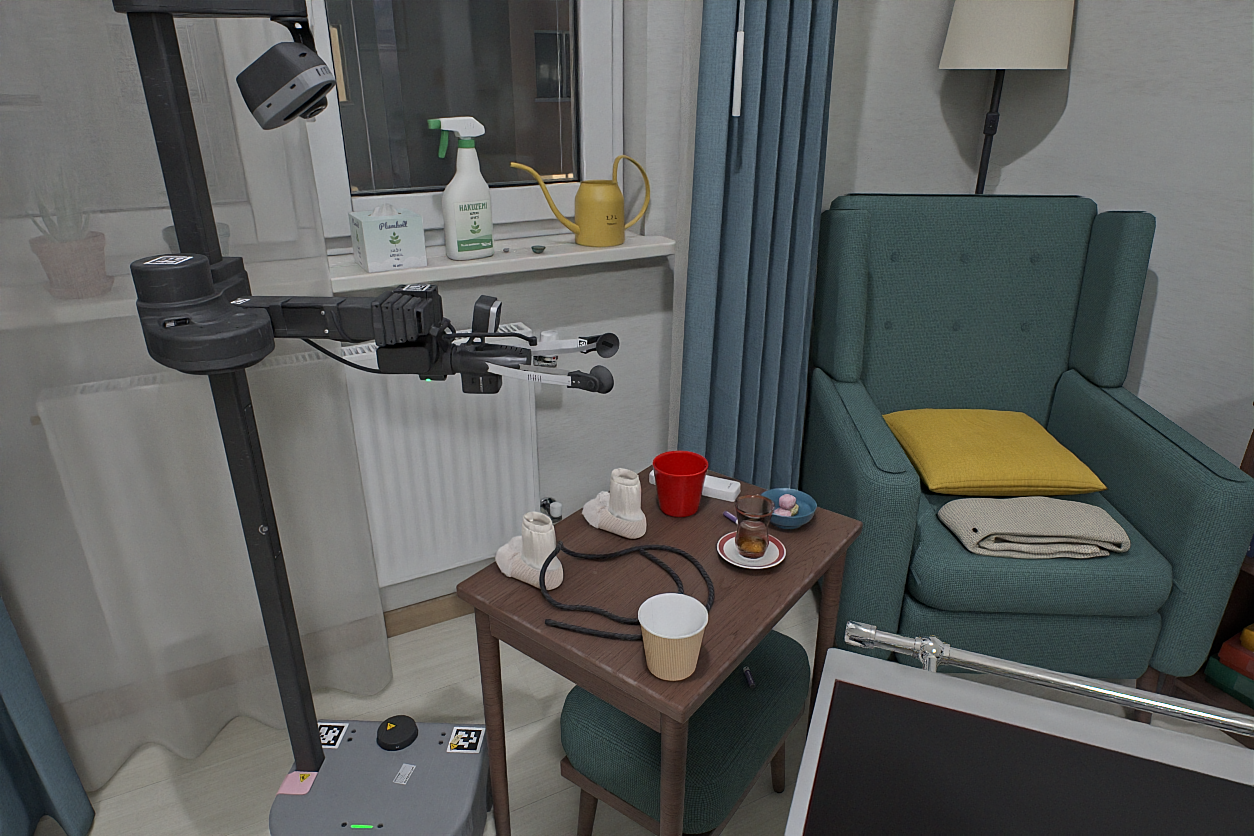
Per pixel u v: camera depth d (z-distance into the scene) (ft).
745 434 5.953
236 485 3.819
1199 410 6.208
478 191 5.314
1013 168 7.254
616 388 6.644
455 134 5.222
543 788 5.106
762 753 4.187
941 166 7.424
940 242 6.407
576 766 4.246
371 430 5.448
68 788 4.575
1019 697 2.025
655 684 3.309
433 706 5.759
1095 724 1.942
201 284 3.127
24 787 4.678
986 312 6.531
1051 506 5.186
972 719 1.957
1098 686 2.095
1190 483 4.878
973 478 5.467
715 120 4.857
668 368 6.816
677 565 4.100
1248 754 1.858
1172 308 6.249
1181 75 5.893
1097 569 4.876
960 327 6.557
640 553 4.188
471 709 5.733
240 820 4.885
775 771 4.988
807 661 4.584
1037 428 6.025
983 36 6.196
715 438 5.943
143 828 4.832
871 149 6.972
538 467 6.570
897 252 6.443
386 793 4.443
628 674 3.363
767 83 4.993
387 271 5.139
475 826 4.494
